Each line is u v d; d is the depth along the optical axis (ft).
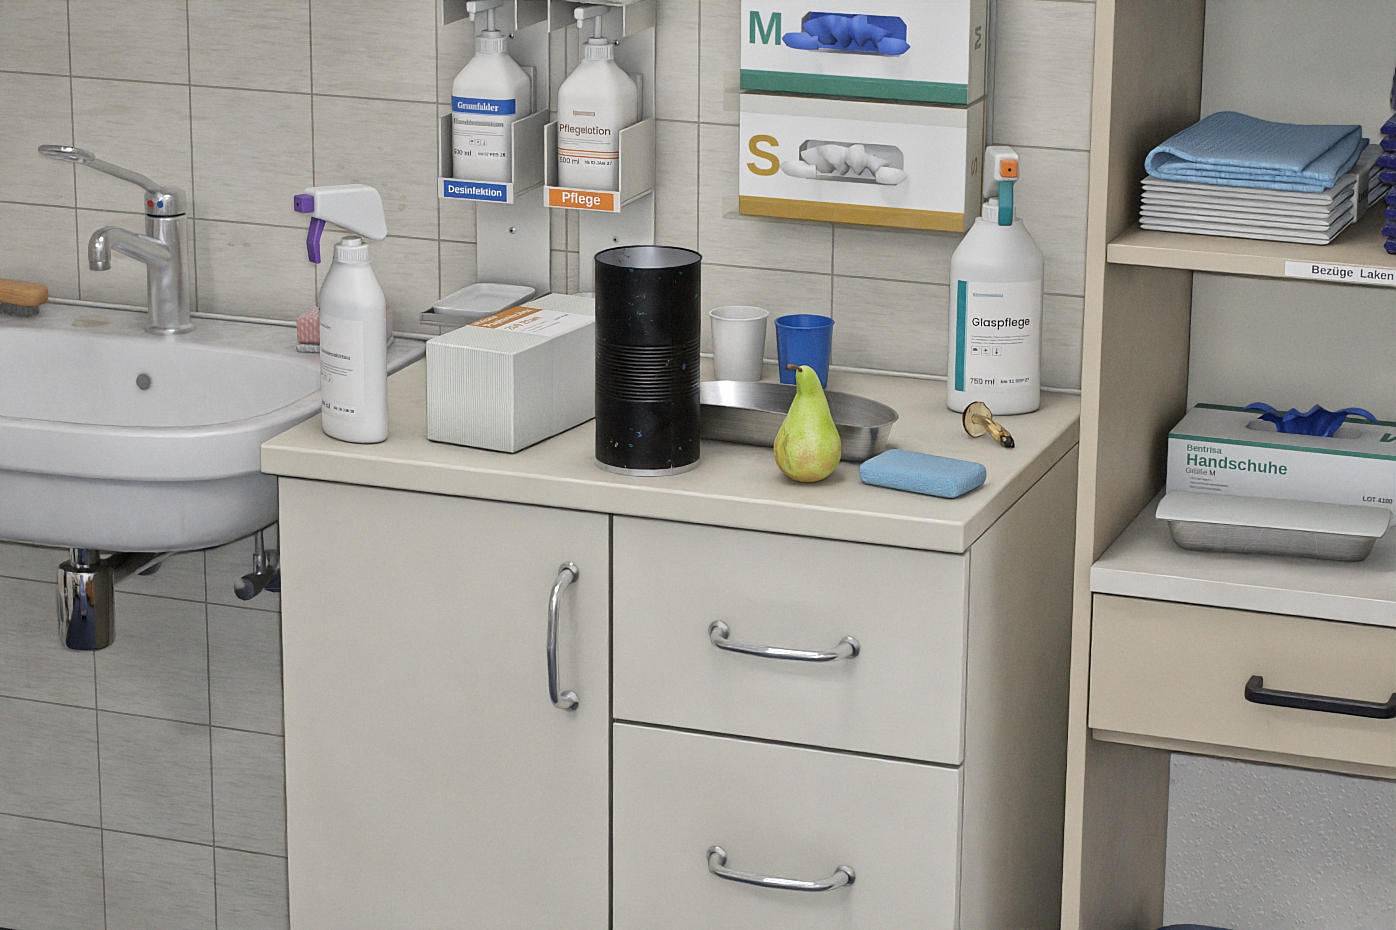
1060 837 11.921
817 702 10.713
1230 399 11.608
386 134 12.509
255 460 11.506
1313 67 11.234
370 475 11.029
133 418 12.661
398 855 11.388
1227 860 12.093
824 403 10.706
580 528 10.853
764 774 10.840
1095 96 10.276
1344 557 10.650
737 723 10.829
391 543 11.106
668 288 10.663
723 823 10.934
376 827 11.391
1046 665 11.488
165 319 12.675
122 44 12.799
